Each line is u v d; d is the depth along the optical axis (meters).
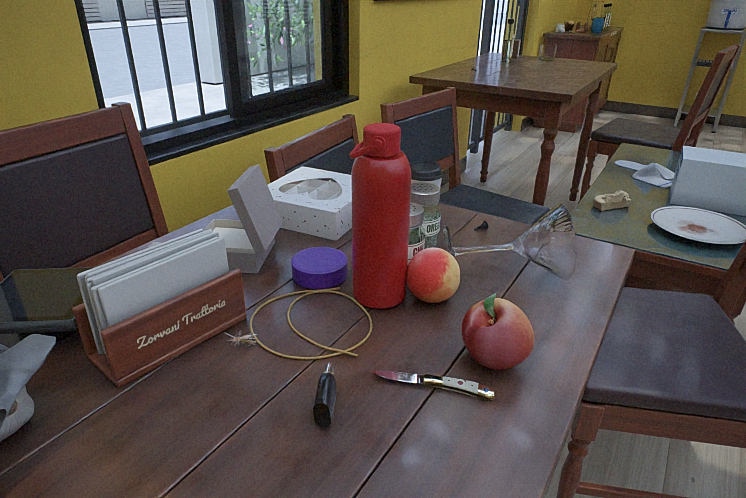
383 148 0.593
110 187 1.187
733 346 1.114
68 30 1.153
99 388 0.551
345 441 0.493
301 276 0.725
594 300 0.715
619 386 1.001
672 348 1.105
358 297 0.690
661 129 2.715
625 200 1.724
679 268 1.454
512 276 0.769
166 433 0.499
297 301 0.702
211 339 0.627
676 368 1.048
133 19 14.134
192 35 1.624
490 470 0.466
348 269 0.781
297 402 0.537
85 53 1.197
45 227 1.072
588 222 1.645
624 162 2.173
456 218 0.950
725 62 2.369
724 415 0.975
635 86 4.923
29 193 1.038
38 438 0.491
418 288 0.673
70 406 0.528
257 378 0.568
